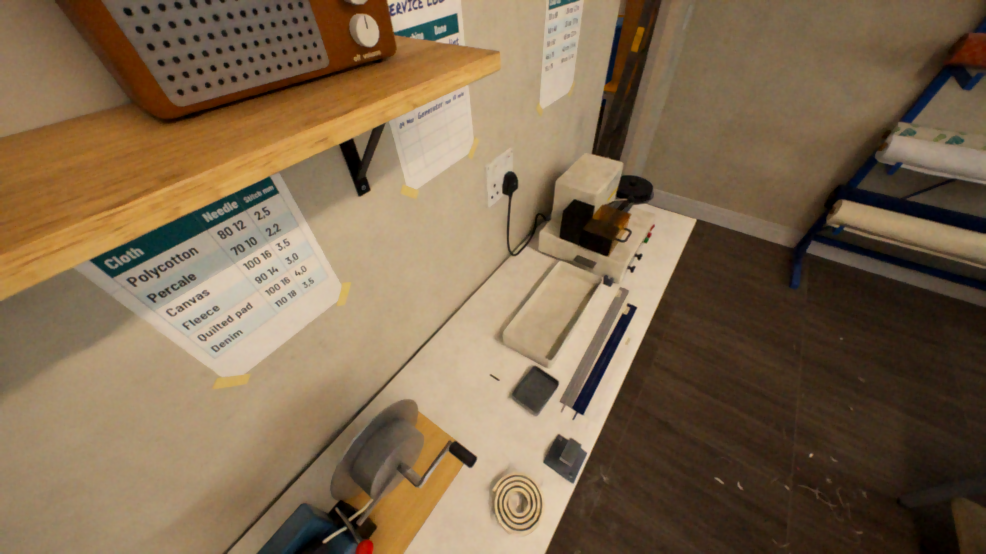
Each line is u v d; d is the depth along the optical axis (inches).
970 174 60.68
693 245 97.90
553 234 42.09
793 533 51.70
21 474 13.62
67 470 14.82
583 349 34.86
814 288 85.49
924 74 65.07
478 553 23.72
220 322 17.65
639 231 42.08
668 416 64.36
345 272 23.34
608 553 50.60
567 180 40.15
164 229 14.22
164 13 9.16
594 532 52.39
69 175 8.37
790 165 85.43
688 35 81.44
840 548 50.33
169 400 17.16
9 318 11.73
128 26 8.79
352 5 12.69
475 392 31.93
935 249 68.95
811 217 89.59
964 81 55.12
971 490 45.56
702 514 53.63
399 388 32.40
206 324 17.12
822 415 63.77
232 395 19.96
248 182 9.21
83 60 10.87
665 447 60.58
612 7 41.58
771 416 63.88
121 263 13.53
